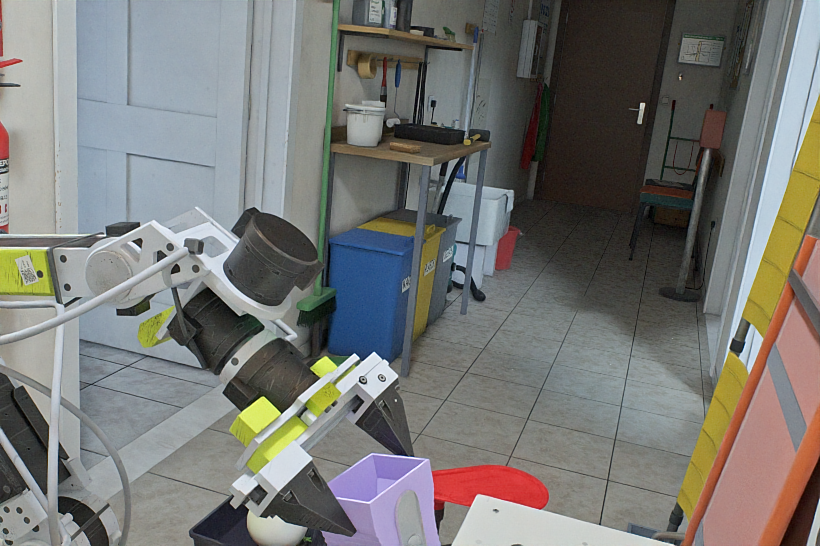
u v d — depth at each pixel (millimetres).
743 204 4514
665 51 7549
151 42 2916
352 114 3160
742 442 1553
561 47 7852
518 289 4801
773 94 3337
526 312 4358
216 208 2967
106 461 2415
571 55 7842
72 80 1793
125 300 629
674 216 7495
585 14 7715
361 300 3342
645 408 3236
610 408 3199
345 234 3430
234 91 2837
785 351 1454
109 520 760
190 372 3119
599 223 7292
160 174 3028
